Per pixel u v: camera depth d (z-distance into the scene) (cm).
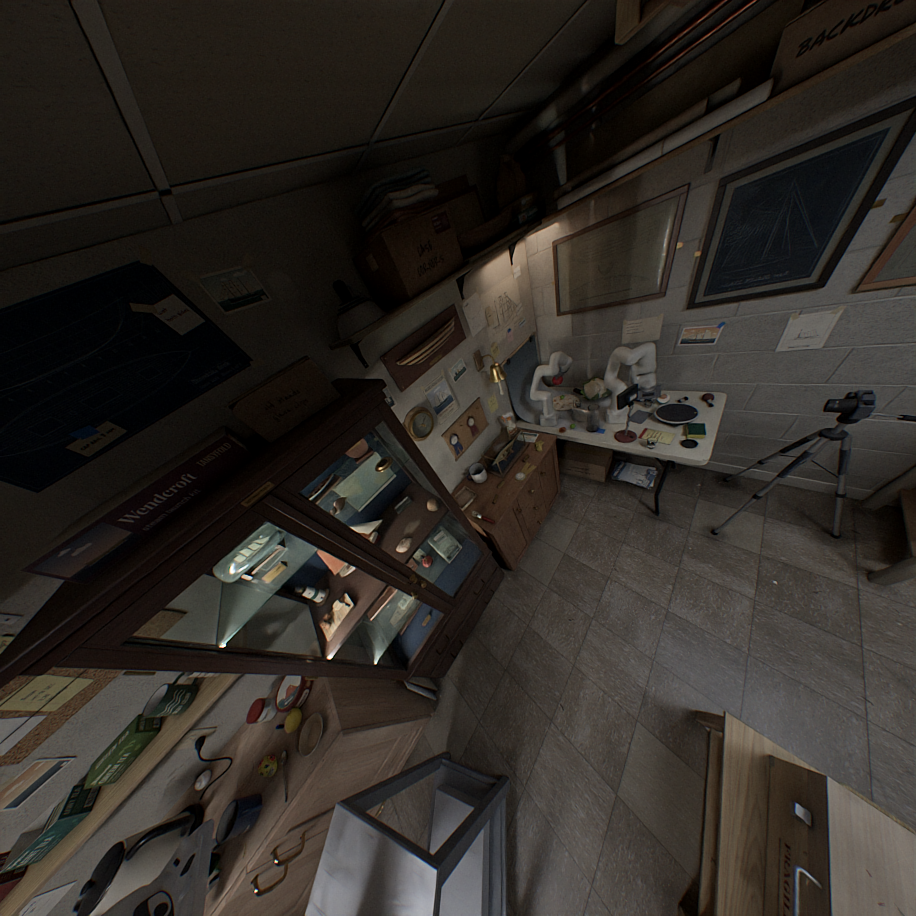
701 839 87.5
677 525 159.7
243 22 31.5
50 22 24.1
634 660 124.9
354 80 48.0
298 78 41.9
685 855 86.7
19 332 48.4
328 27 37.2
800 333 106.6
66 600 41.2
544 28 63.5
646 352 125.3
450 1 43.2
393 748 114.4
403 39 45.5
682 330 131.8
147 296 58.0
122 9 25.6
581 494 203.8
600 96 94.8
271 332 76.0
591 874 91.0
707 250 106.1
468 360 142.8
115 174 40.6
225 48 33.0
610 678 123.9
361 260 82.1
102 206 44.3
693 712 106.9
